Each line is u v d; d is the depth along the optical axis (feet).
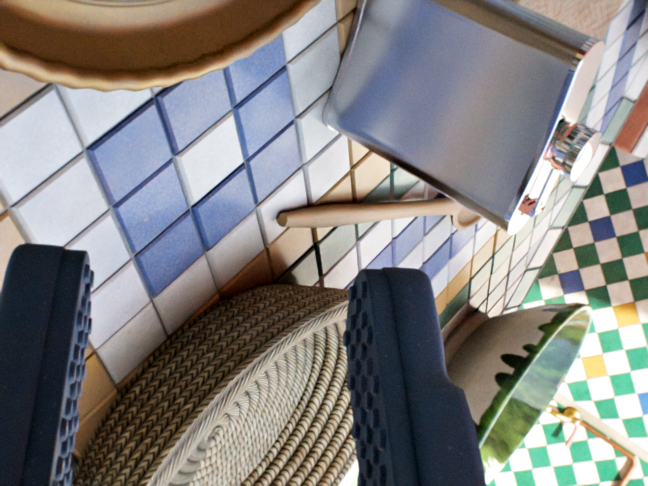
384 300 0.418
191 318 1.465
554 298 9.415
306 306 1.444
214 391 1.283
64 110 1.007
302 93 1.365
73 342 0.379
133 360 1.391
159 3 1.019
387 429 0.372
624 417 9.070
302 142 1.442
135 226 1.220
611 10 2.155
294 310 1.440
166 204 1.248
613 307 9.087
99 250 1.185
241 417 1.733
